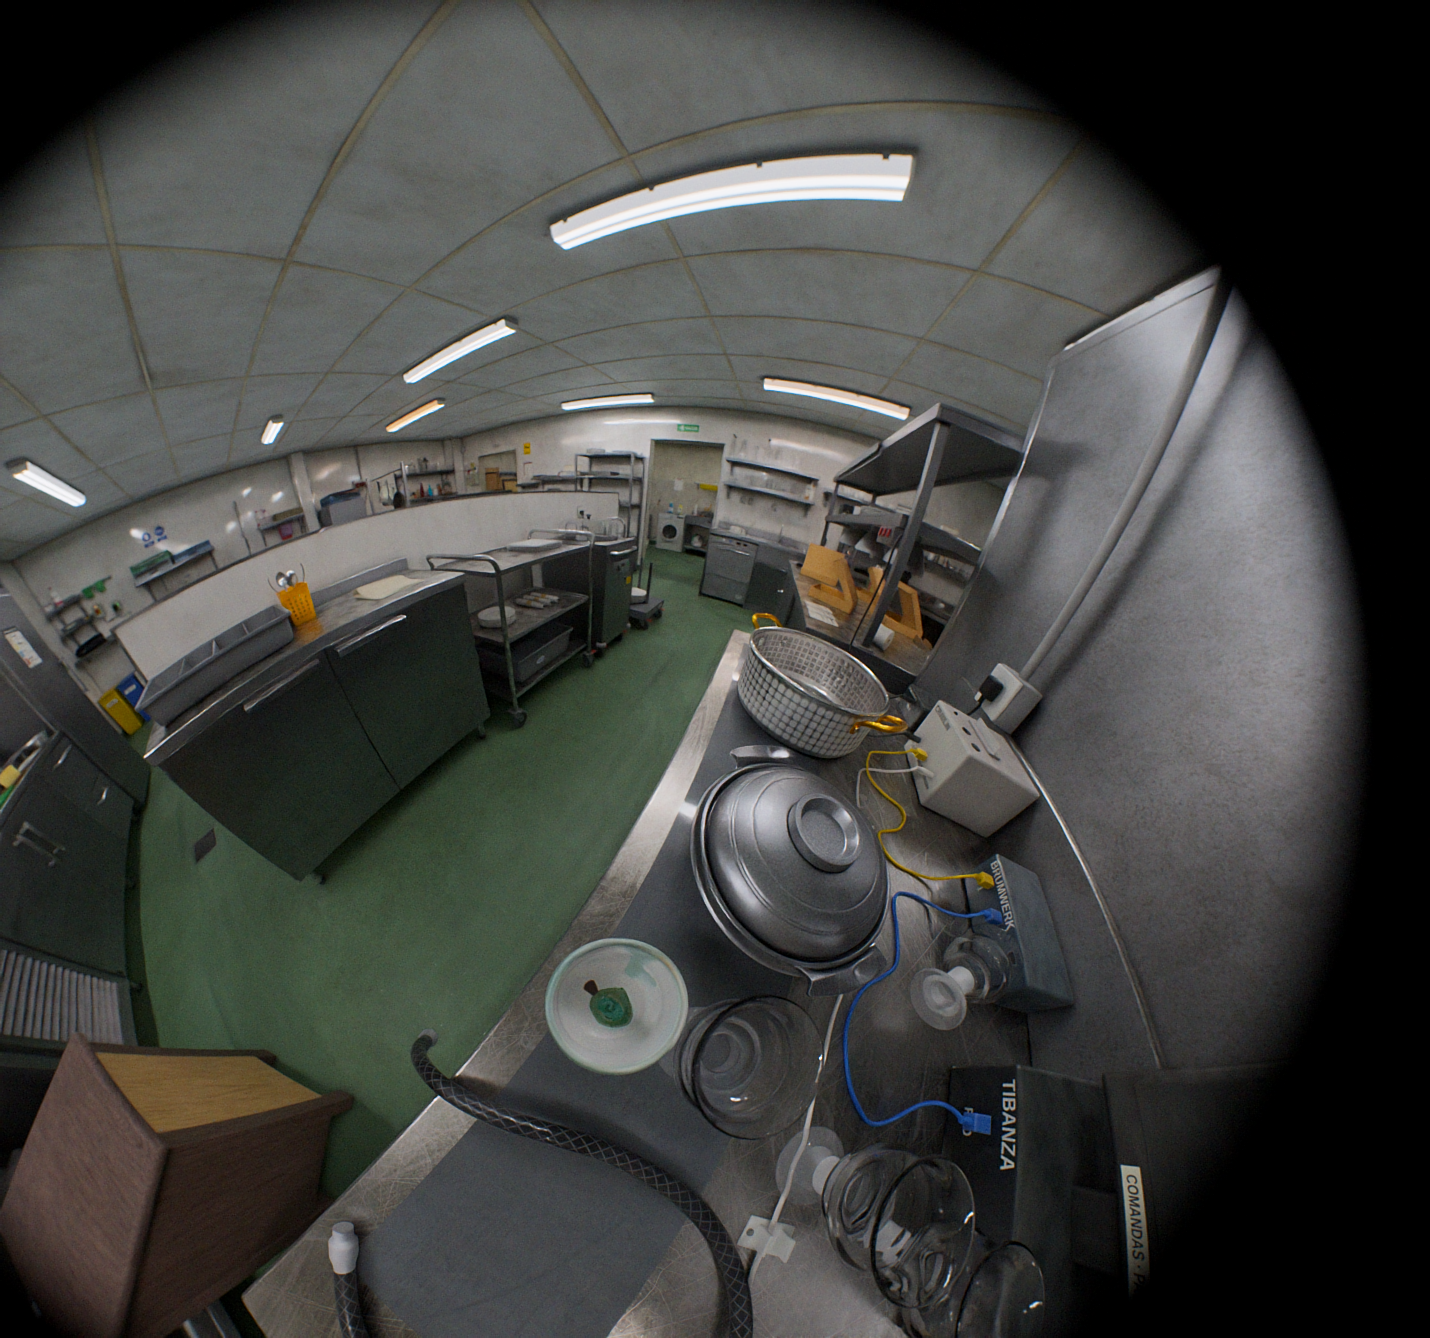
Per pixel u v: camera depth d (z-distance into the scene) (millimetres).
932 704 386
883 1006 137
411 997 744
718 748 386
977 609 341
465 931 945
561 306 839
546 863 1162
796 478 2427
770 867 189
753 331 817
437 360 1241
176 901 727
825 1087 104
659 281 580
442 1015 715
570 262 494
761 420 2189
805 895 169
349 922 905
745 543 2872
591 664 2217
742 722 425
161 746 376
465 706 1395
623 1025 163
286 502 2704
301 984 681
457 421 3142
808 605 934
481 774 1492
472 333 1026
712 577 3383
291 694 692
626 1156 88
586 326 1054
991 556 280
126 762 1000
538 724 1764
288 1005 608
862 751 377
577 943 222
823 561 1338
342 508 3056
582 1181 80
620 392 2313
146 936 538
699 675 2171
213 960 617
